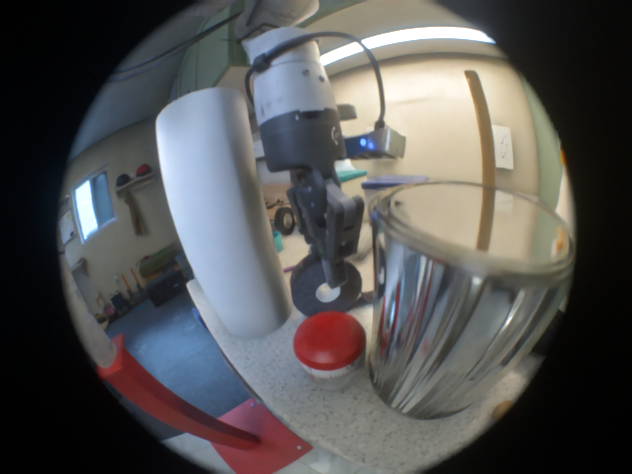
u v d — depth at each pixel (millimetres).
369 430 85
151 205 1959
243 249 175
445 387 54
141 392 153
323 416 108
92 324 116
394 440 68
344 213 128
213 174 143
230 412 626
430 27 147
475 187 120
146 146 1684
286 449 428
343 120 198
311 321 152
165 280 1728
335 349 121
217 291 178
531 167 220
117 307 1302
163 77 912
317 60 117
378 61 403
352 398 122
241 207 168
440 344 53
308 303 214
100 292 1223
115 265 1517
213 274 169
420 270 56
